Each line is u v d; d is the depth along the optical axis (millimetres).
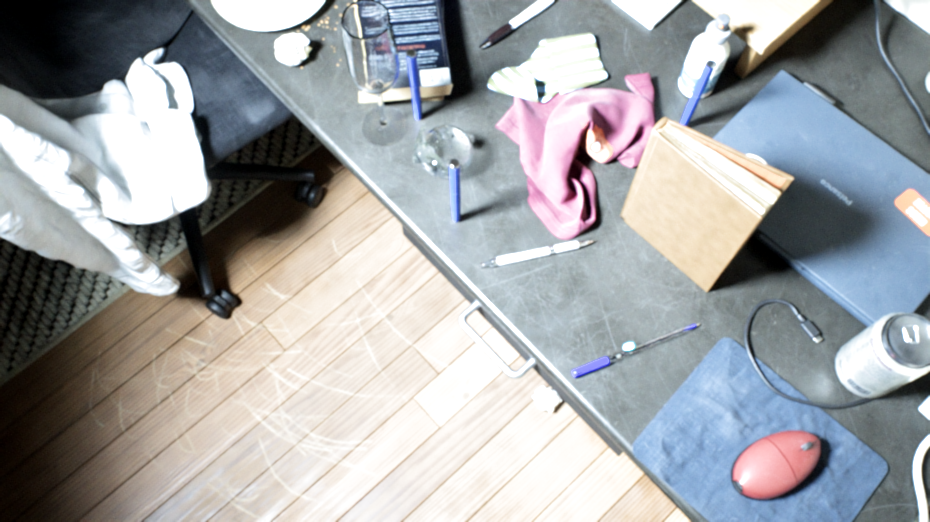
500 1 1175
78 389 1723
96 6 1519
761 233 1012
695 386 957
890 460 926
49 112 1232
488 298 1004
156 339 1763
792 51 1137
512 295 1006
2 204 1178
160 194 1381
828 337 981
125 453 1671
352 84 1124
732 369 965
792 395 952
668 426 940
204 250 1731
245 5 1170
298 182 1903
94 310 1784
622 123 1078
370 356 1744
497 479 1645
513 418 1699
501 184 1063
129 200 1367
